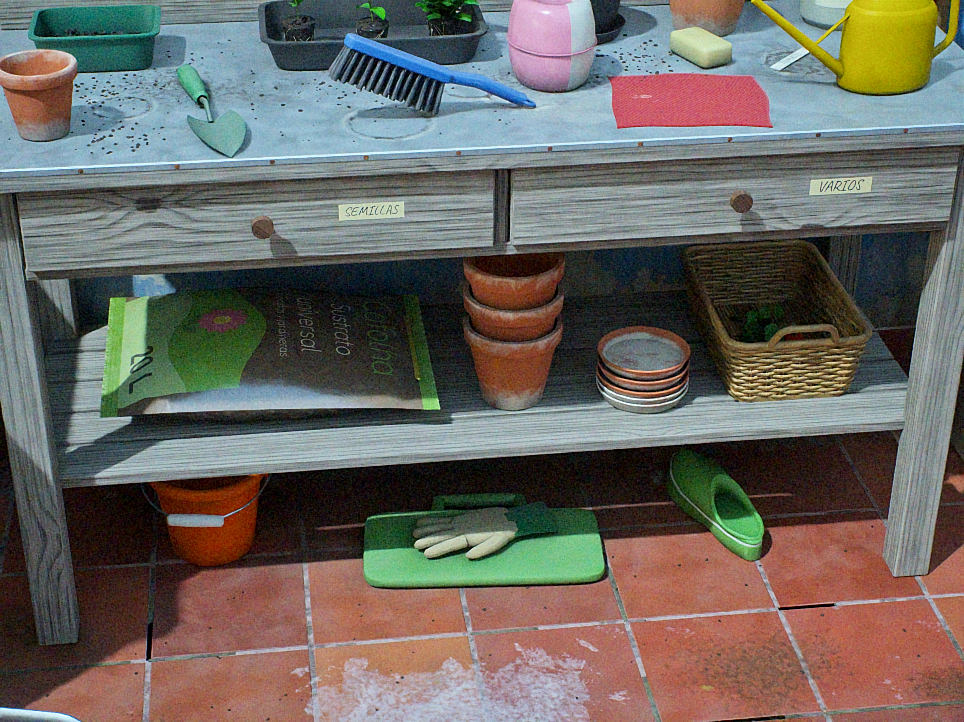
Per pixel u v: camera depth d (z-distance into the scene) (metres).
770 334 2.919
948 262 2.599
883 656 2.718
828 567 2.915
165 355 2.738
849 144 2.435
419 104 2.430
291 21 2.639
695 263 3.187
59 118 2.358
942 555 2.946
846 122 2.443
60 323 2.984
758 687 2.654
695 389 2.866
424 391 2.772
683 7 2.717
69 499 3.077
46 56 2.389
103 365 2.924
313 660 2.705
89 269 2.420
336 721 2.584
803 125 2.433
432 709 2.605
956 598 2.845
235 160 2.324
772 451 3.221
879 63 2.501
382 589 2.857
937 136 2.447
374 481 3.129
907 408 2.776
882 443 3.246
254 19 2.794
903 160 2.481
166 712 2.599
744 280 3.089
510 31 2.530
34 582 2.667
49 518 2.613
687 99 2.514
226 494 2.807
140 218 2.370
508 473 3.153
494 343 2.713
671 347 2.847
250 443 2.719
